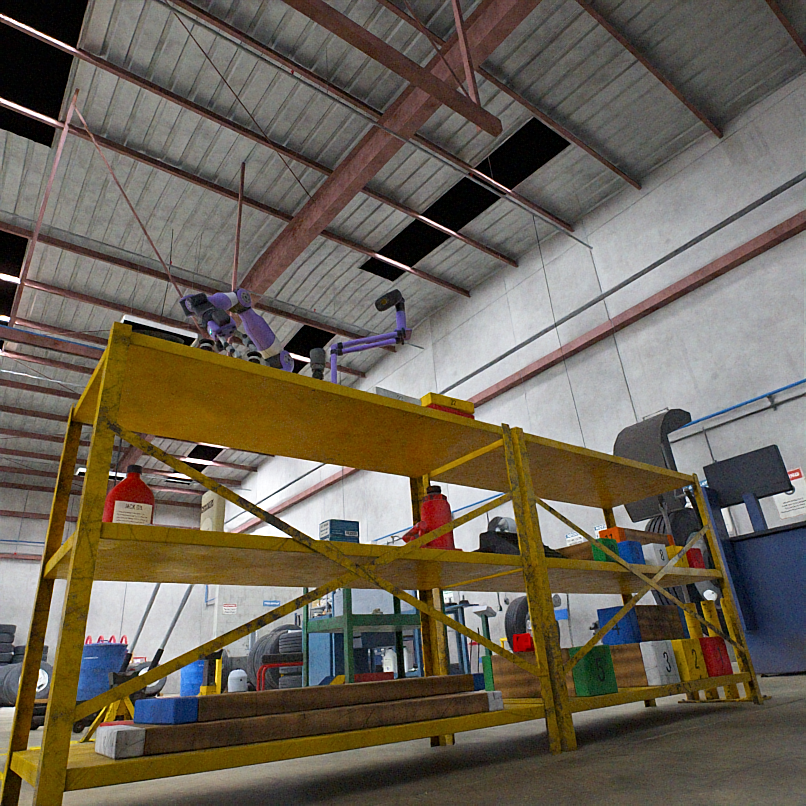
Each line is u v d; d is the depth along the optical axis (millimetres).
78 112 8127
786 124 8345
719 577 2365
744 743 1371
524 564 1674
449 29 7661
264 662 3894
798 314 7701
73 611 965
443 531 1539
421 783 1237
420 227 11385
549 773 1232
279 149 9248
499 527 10889
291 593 15422
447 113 8946
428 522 1703
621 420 9589
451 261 12541
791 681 3168
